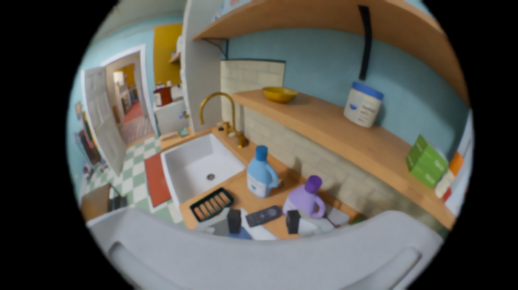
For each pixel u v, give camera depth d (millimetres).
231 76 795
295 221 81
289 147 656
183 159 925
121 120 2175
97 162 740
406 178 123
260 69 598
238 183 634
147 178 1284
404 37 98
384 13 75
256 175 500
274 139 716
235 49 679
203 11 479
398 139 254
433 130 154
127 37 616
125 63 1512
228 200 526
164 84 1486
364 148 190
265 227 450
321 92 443
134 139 1924
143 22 709
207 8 479
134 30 658
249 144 911
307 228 74
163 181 1354
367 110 252
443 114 102
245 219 457
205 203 487
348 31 260
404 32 81
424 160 103
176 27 1077
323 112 316
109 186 521
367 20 135
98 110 558
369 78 296
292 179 696
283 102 329
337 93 400
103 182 679
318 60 396
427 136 180
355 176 438
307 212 387
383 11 71
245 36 581
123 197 765
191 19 465
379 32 161
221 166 1035
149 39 1102
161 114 811
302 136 574
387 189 334
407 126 242
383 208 353
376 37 199
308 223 74
